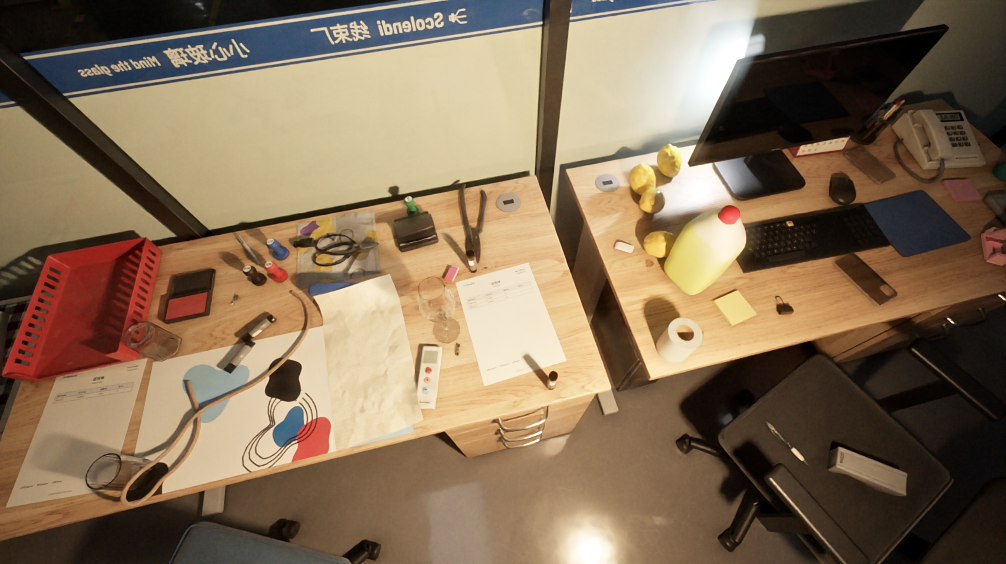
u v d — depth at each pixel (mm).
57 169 1011
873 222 1208
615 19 1005
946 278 1130
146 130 981
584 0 960
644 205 1199
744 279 1138
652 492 1527
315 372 1026
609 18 1011
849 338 1586
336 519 1500
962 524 963
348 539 1469
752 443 1177
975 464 1556
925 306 1089
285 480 1567
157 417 978
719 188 1302
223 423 969
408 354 1045
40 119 863
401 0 873
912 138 1350
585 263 1495
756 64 944
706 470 1561
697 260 986
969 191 1266
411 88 1046
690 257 1001
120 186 1038
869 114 1193
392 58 971
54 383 1023
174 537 1481
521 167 1374
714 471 1559
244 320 1101
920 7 1198
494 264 1175
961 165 1314
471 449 1413
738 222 909
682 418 1656
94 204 1118
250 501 1534
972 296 1102
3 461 936
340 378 1017
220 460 929
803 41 1204
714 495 1519
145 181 1062
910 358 1763
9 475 921
